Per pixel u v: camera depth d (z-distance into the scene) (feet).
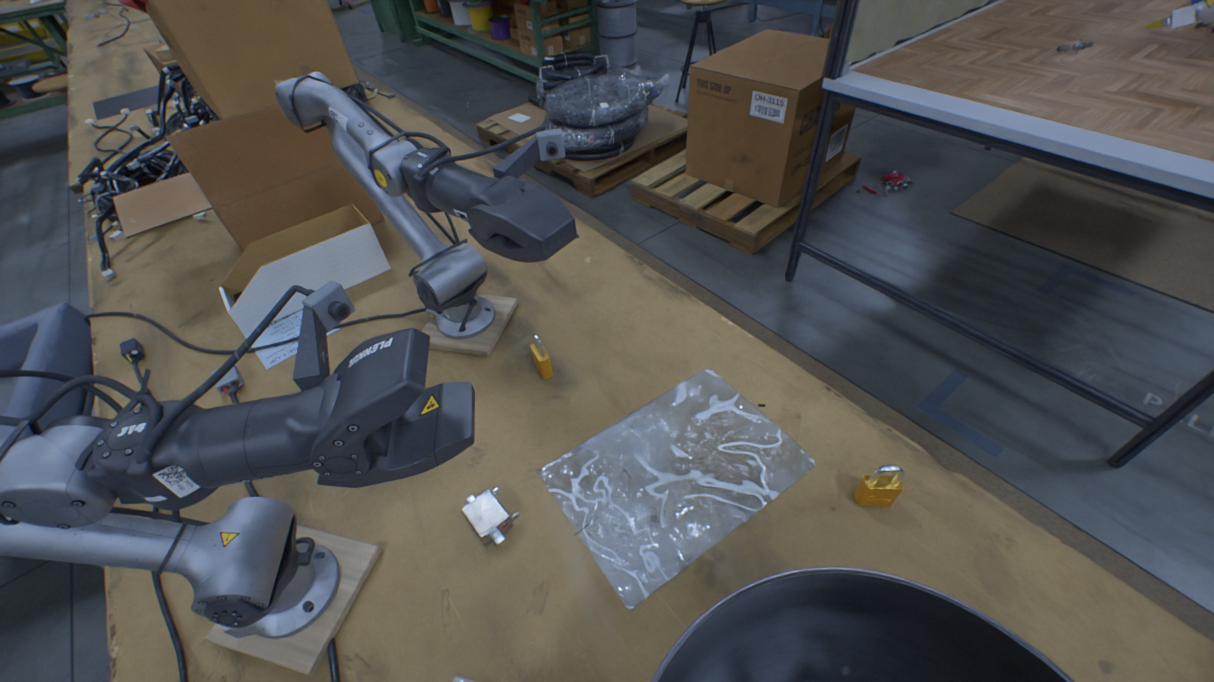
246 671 1.906
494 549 2.158
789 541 2.088
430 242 2.777
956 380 6.128
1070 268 7.350
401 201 2.746
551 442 2.511
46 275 9.310
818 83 7.272
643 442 2.470
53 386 5.307
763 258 8.056
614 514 2.225
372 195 2.726
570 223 2.003
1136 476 5.138
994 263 7.555
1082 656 1.742
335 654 1.903
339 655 1.920
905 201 8.864
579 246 3.656
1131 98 4.731
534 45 12.638
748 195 8.561
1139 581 4.463
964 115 4.757
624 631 1.903
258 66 3.857
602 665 1.832
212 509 2.395
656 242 8.578
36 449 1.276
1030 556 1.978
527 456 2.466
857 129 10.897
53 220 10.796
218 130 3.111
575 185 9.925
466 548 2.171
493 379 2.830
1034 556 1.976
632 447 2.455
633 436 2.498
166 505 1.354
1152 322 6.530
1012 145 4.615
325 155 3.577
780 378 2.681
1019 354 5.433
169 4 3.393
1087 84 5.011
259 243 3.335
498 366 2.896
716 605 1.257
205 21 3.548
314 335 1.486
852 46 5.768
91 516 1.322
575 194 9.893
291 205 3.598
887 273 7.581
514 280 3.437
